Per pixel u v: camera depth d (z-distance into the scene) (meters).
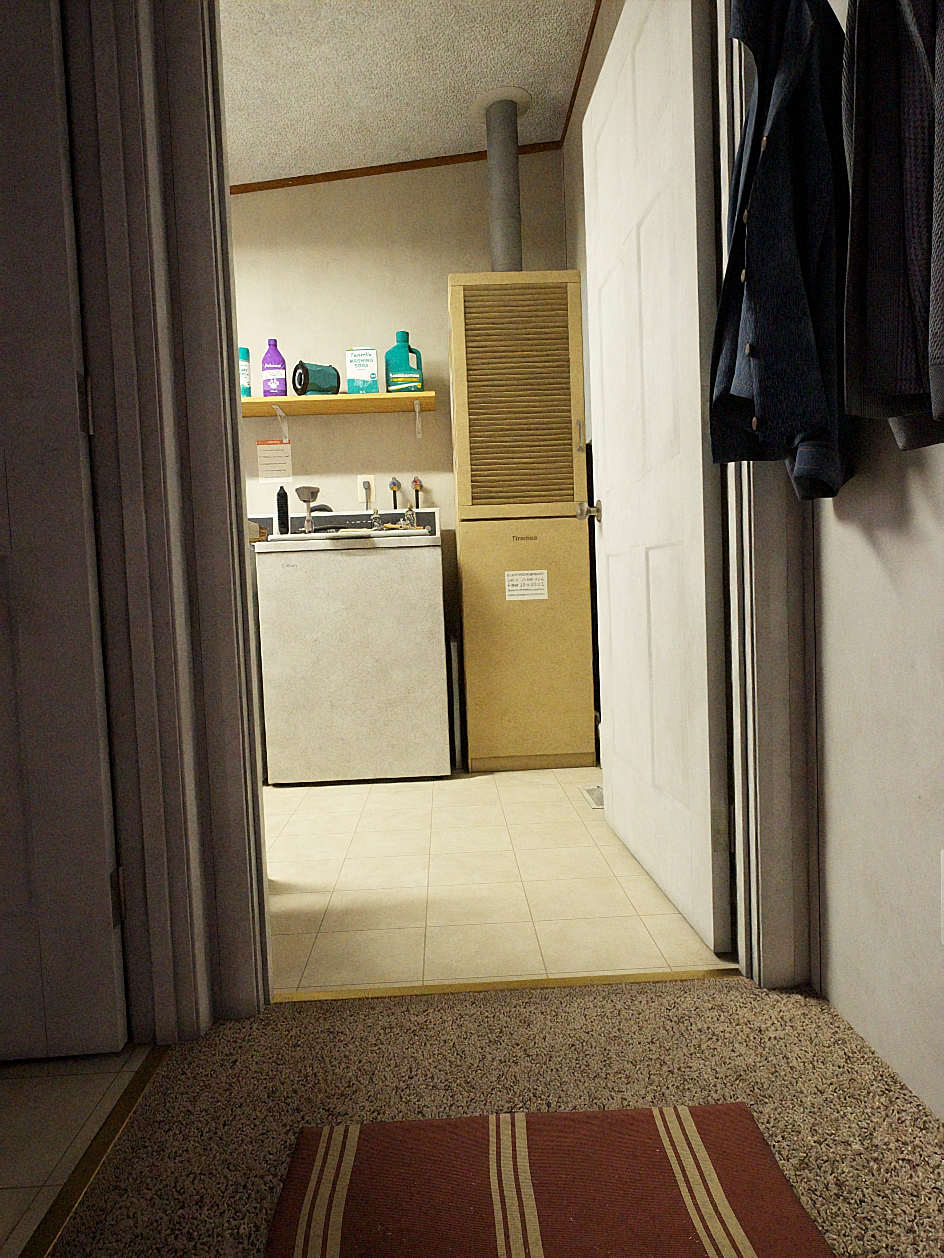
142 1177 0.974
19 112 1.142
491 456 2.965
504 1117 1.046
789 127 1.109
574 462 2.972
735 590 1.362
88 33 1.181
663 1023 1.266
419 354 3.394
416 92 3.019
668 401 1.592
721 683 1.441
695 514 1.461
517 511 2.975
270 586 2.866
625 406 1.918
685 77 1.415
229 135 3.117
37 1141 1.044
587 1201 0.901
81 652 1.187
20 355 1.160
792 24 1.088
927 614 0.998
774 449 1.224
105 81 1.175
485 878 1.926
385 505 3.576
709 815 1.457
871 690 1.138
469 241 3.527
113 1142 1.033
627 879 1.882
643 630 1.833
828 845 1.288
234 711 1.301
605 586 2.179
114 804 1.310
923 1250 0.822
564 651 3.011
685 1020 1.271
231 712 1.300
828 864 1.291
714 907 1.462
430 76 2.941
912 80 0.771
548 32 2.800
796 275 1.075
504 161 3.141
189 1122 1.076
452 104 3.133
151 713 1.227
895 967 1.105
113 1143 1.032
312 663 2.886
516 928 1.636
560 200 3.530
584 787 2.733
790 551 1.325
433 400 3.359
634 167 1.750
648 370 1.715
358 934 1.638
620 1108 1.065
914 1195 0.897
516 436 2.971
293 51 2.703
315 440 3.550
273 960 1.536
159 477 1.219
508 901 1.779
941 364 0.743
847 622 1.197
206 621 1.288
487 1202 0.905
